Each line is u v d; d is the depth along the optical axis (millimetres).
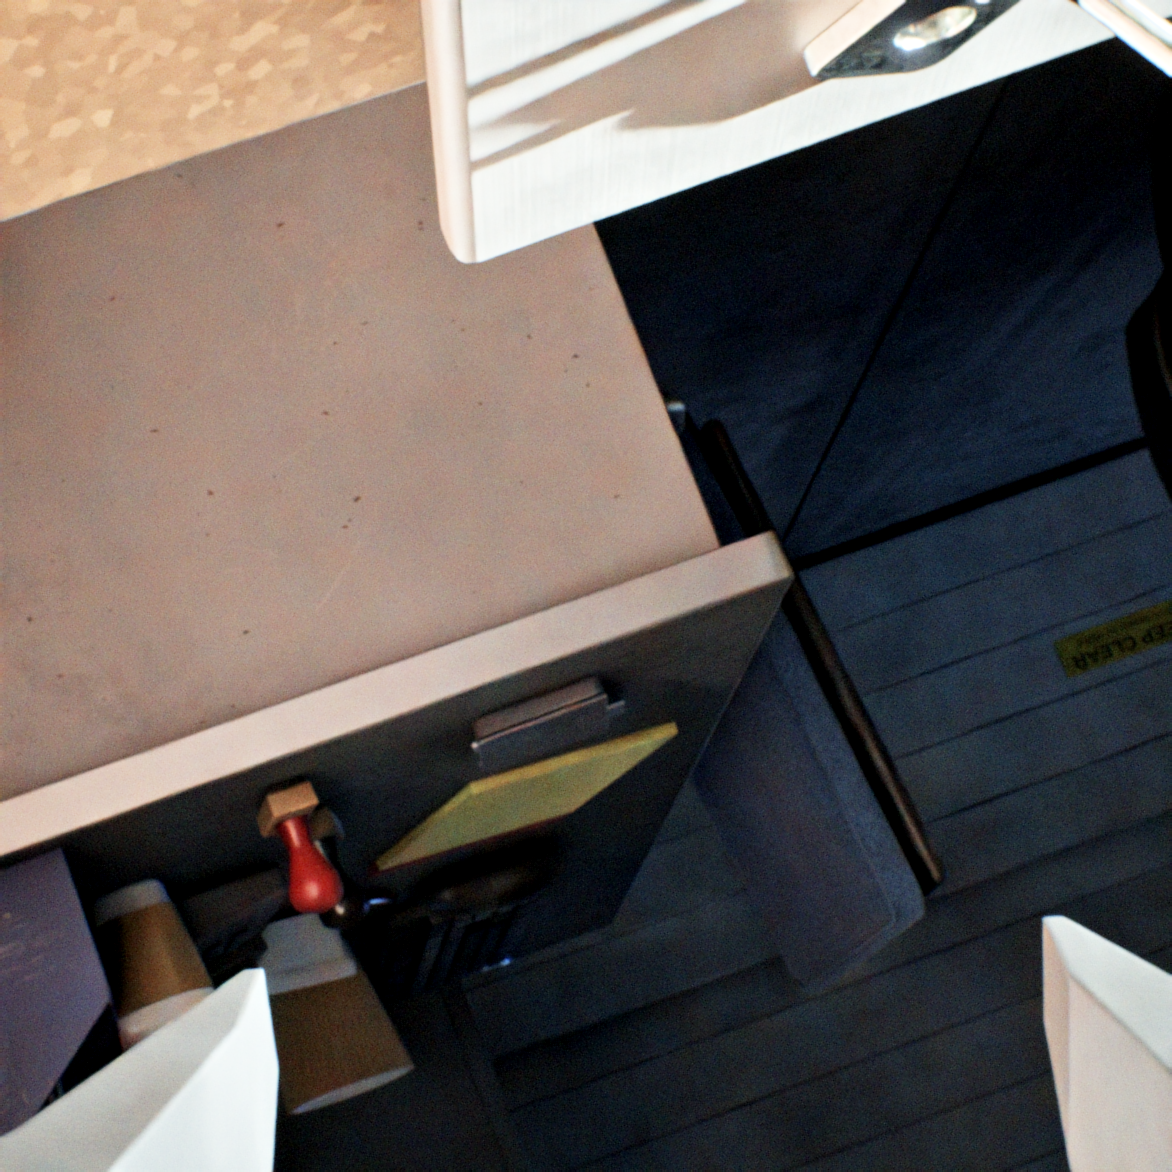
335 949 2356
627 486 1826
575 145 524
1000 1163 5652
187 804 1795
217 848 1962
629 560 1816
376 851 2196
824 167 3723
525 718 1858
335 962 2349
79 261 1844
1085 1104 249
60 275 1841
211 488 1816
